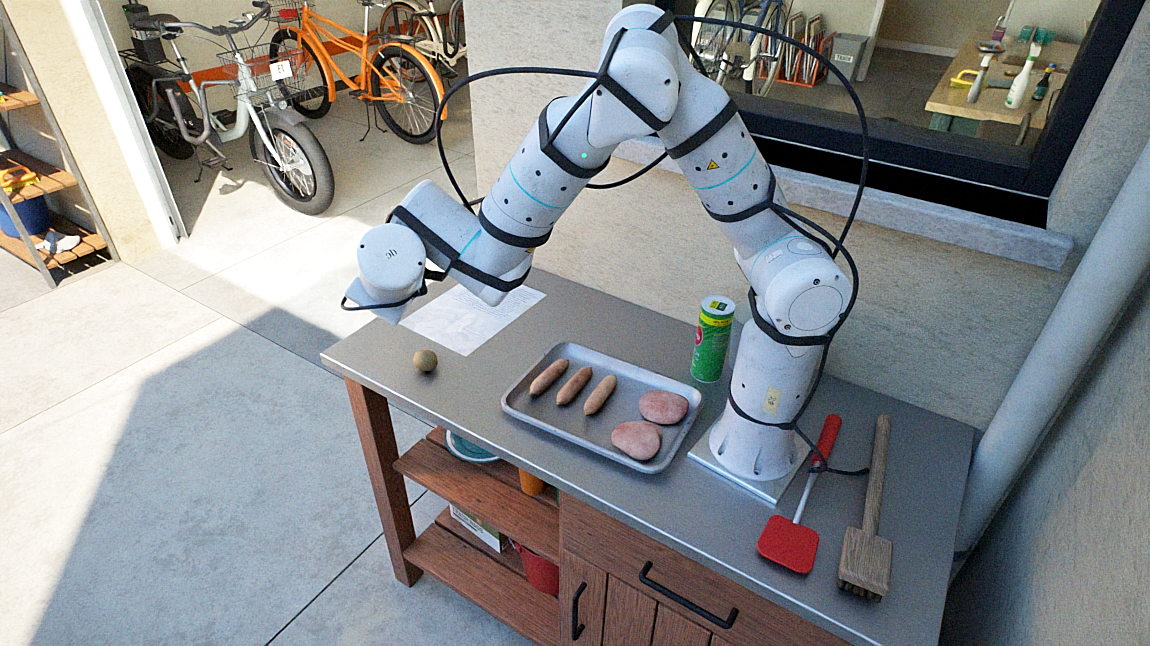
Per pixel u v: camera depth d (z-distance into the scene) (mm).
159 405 2488
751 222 920
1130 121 914
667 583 1138
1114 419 905
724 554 1017
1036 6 4011
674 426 1238
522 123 1497
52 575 1905
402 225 938
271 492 2168
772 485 1117
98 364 2672
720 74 3735
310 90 5467
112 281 3174
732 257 1372
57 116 2875
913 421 1269
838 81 6214
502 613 1653
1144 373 864
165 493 2154
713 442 1178
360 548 2004
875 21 6050
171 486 2178
